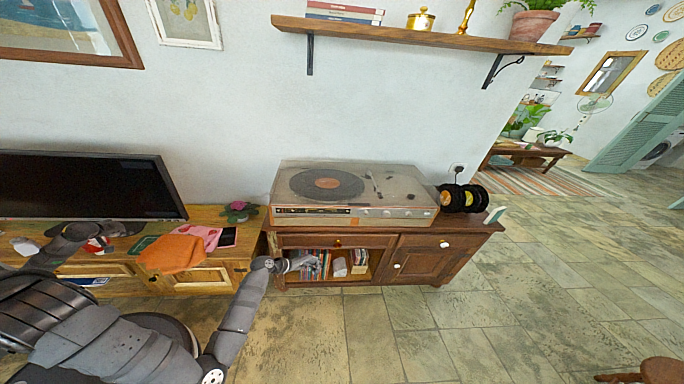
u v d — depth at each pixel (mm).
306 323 1206
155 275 1052
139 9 741
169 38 789
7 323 330
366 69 907
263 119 1013
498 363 1111
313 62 877
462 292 1450
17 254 909
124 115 960
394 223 937
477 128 1117
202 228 1088
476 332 1235
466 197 1074
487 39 702
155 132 1018
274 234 968
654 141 3224
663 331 1324
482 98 1019
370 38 764
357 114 1028
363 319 1249
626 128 3062
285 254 1462
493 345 1182
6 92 872
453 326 1253
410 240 1035
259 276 663
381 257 1158
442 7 792
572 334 1266
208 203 1321
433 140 1145
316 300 1325
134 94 908
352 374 1026
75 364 368
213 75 883
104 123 976
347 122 1050
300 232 956
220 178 1210
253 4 752
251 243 1060
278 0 750
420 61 901
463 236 1032
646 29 3300
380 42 849
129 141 1037
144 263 994
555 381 1063
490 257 1745
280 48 839
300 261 790
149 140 1041
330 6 638
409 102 1008
